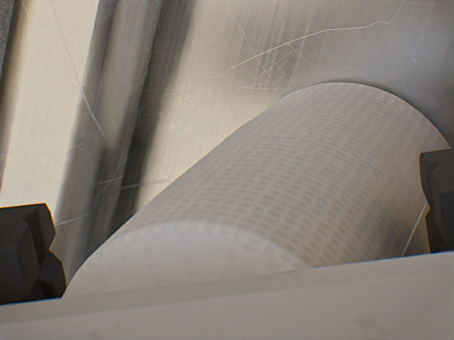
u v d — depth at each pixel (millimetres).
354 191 133
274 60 186
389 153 152
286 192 125
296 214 120
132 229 119
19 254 123
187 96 194
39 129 186
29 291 130
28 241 127
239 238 112
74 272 193
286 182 128
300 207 122
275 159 136
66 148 185
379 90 177
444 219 119
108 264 119
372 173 142
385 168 146
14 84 187
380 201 136
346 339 73
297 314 78
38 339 81
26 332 82
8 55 188
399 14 176
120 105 184
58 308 86
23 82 186
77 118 183
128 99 185
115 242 119
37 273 129
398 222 136
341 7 179
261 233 113
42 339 81
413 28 175
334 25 180
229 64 189
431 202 130
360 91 174
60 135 185
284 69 186
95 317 83
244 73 189
